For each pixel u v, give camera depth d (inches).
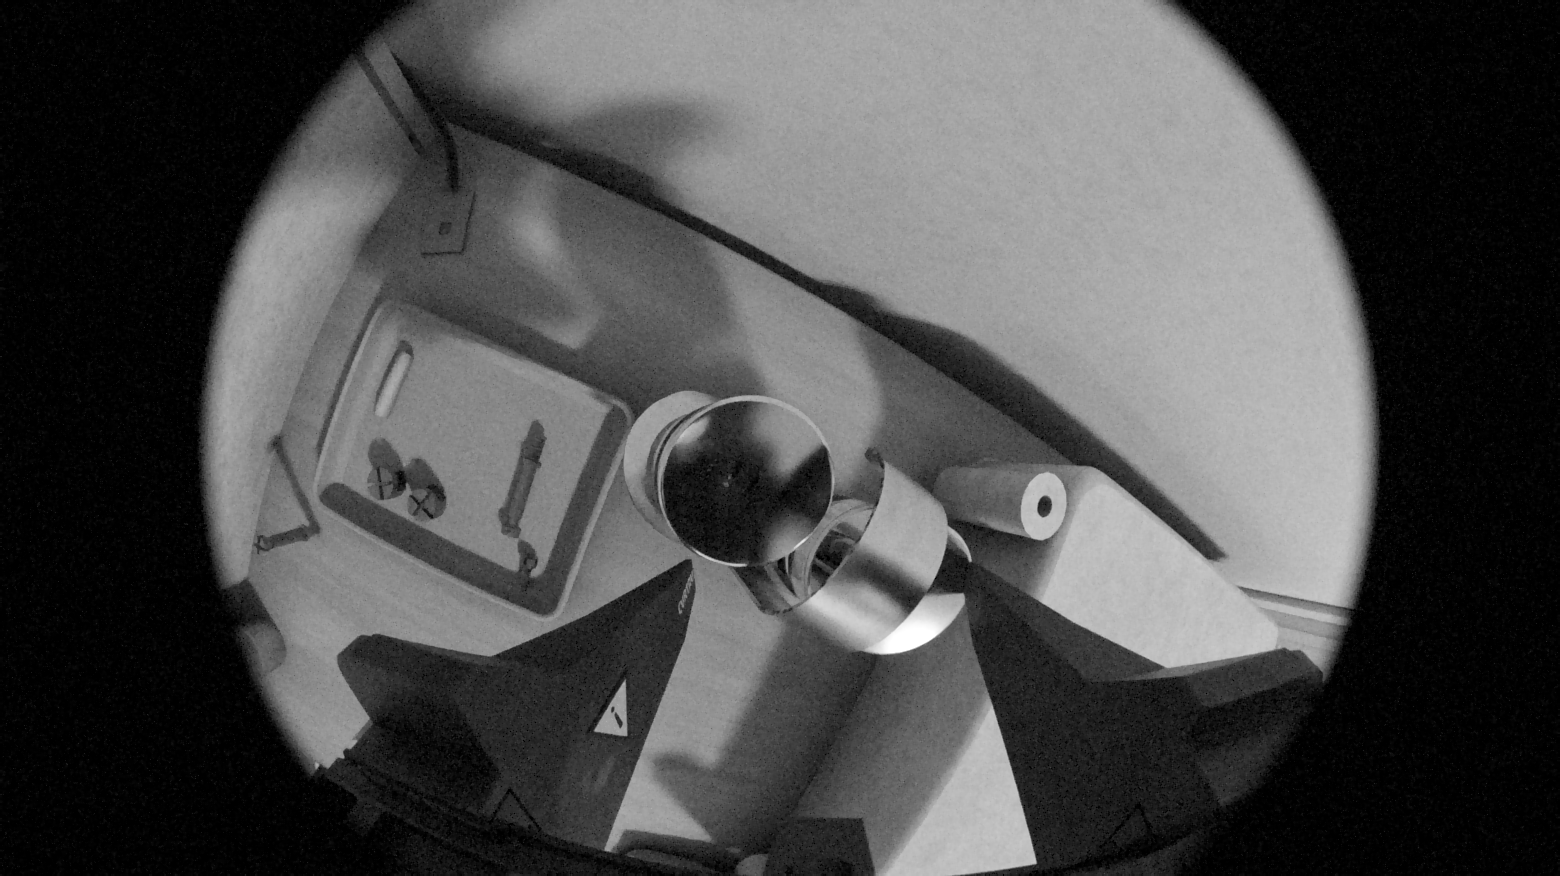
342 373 6.39
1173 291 5.11
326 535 6.27
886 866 6.20
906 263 8.00
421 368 6.78
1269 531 9.76
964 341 9.77
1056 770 2.59
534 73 5.95
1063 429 11.50
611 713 3.15
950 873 6.61
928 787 6.50
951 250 7.03
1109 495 7.31
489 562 7.17
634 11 4.31
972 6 3.03
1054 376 9.20
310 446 6.18
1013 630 3.47
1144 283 5.34
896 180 6.03
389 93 4.82
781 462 4.15
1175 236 4.29
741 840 8.62
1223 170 3.10
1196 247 4.21
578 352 7.78
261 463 5.55
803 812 8.74
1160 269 4.92
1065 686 2.67
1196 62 2.32
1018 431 10.50
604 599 7.92
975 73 3.78
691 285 8.33
